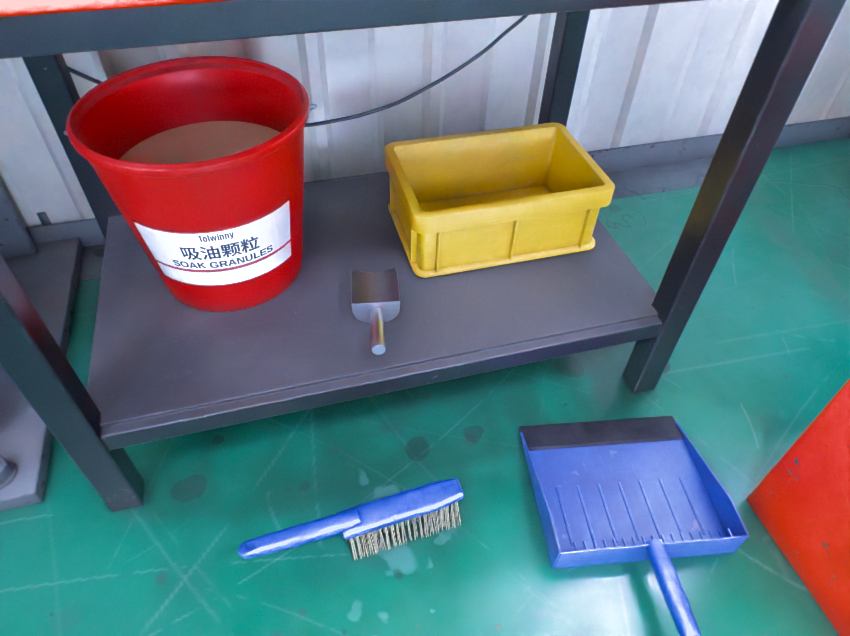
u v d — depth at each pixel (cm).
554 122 108.5
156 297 85.8
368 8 44.9
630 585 76.1
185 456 87.2
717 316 109.3
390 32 106.8
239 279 79.3
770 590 76.1
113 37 41.7
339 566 76.9
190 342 80.2
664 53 124.9
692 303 82.8
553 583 76.1
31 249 111.7
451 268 89.1
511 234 88.0
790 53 57.5
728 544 76.9
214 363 77.8
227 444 88.7
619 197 133.9
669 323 84.8
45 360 59.6
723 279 116.2
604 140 136.7
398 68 111.9
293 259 85.1
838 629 72.4
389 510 75.6
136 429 71.4
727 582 76.6
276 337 81.1
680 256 78.6
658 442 90.1
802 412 95.1
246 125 86.1
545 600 74.6
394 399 95.0
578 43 98.8
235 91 84.0
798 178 141.1
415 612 73.3
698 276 78.8
